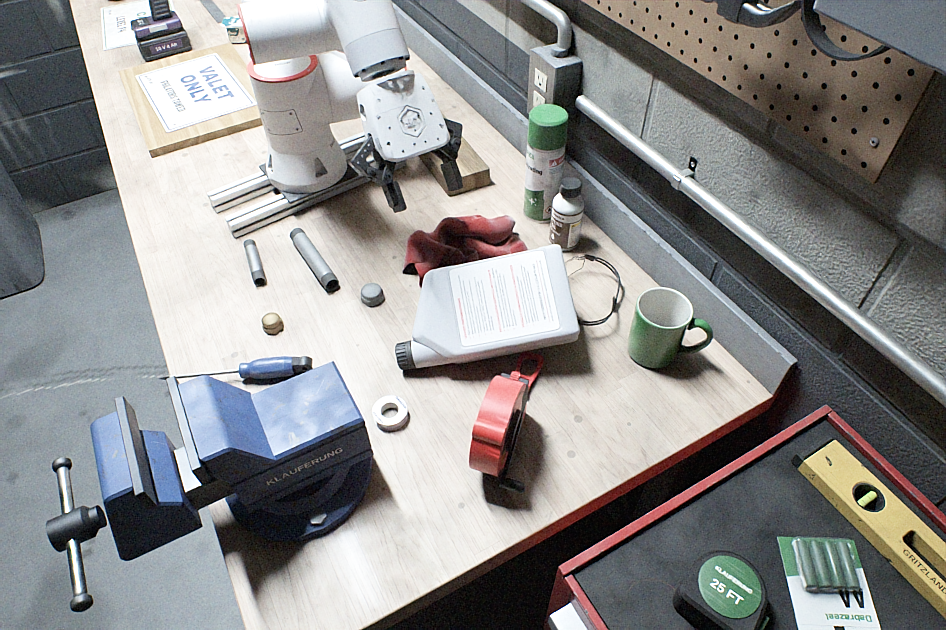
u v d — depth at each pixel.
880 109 0.601
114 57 1.595
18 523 1.700
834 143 0.659
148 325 2.179
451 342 0.888
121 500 0.609
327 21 0.839
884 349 0.695
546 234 1.128
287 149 1.101
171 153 1.304
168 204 1.191
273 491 0.733
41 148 2.441
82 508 0.676
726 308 0.916
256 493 0.718
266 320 0.965
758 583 0.641
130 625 1.528
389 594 0.719
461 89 1.426
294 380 0.762
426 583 0.727
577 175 1.136
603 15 0.938
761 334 0.876
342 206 1.183
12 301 2.257
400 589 0.723
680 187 0.895
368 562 0.743
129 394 1.987
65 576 1.606
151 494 0.619
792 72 0.671
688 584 0.643
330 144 1.142
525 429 0.863
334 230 1.138
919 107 0.577
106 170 2.627
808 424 0.808
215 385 0.698
